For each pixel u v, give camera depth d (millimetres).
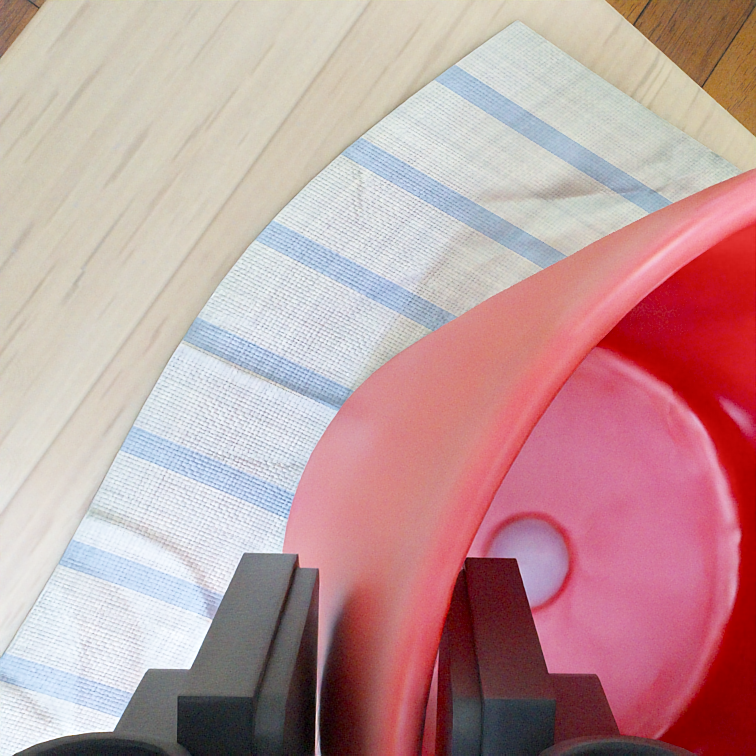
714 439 216
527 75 209
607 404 209
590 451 208
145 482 190
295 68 196
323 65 198
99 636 189
